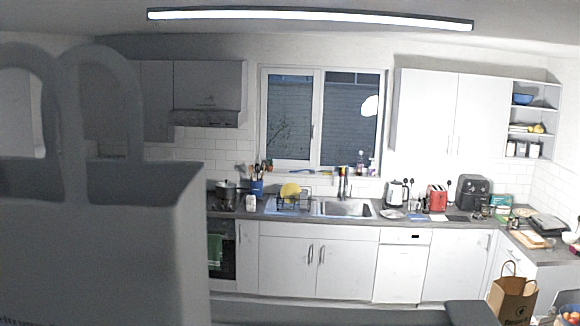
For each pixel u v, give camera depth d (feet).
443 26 5.723
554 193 11.044
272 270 11.587
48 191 1.140
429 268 11.313
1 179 1.115
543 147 11.767
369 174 12.866
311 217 11.150
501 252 10.653
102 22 7.846
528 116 11.938
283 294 11.760
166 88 11.417
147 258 0.796
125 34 12.037
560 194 10.700
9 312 0.832
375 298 11.655
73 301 0.822
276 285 11.699
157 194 1.148
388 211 11.628
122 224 0.779
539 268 8.592
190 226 0.951
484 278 11.309
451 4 4.507
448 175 12.600
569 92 10.334
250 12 5.832
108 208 0.770
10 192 1.141
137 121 1.096
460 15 5.332
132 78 1.067
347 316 1.637
